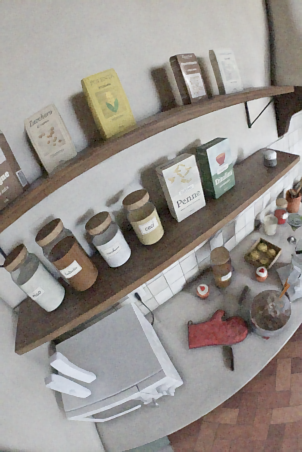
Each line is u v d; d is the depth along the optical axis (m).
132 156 0.602
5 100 0.329
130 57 0.448
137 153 0.605
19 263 0.403
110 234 0.528
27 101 0.369
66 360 0.427
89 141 0.516
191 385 0.587
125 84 0.486
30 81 0.345
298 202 1.024
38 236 0.431
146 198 0.516
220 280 0.874
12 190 0.340
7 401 0.242
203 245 0.939
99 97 0.364
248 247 1.052
